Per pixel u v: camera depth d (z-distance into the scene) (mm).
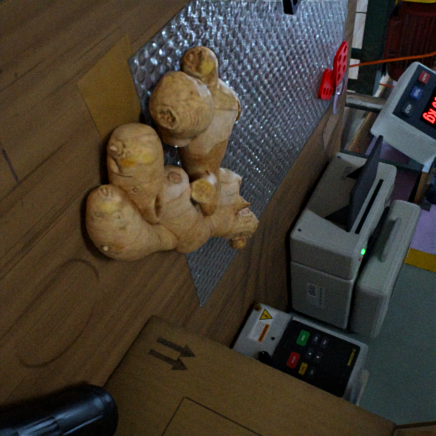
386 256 748
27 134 248
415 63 1236
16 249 265
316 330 644
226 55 402
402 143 1144
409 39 2718
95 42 269
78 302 329
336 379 605
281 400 370
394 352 866
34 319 296
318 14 562
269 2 442
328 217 725
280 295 827
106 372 392
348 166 789
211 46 377
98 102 285
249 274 640
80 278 323
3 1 216
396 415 798
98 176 306
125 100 306
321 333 641
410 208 814
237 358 394
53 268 296
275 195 633
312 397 369
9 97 232
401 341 878
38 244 279
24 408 284
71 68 260
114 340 387
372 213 728
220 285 558
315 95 648
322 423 357
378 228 778
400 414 798
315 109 668
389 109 1129
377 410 805
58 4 241
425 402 807
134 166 285
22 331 290
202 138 340
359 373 626
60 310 315
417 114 1141
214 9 365
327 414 360
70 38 253
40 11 233
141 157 283
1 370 285
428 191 3848
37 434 267
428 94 1187
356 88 2975
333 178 778
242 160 500
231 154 472
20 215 260
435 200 3899
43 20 236
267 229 648
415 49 2739
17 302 279
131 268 375
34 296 290
